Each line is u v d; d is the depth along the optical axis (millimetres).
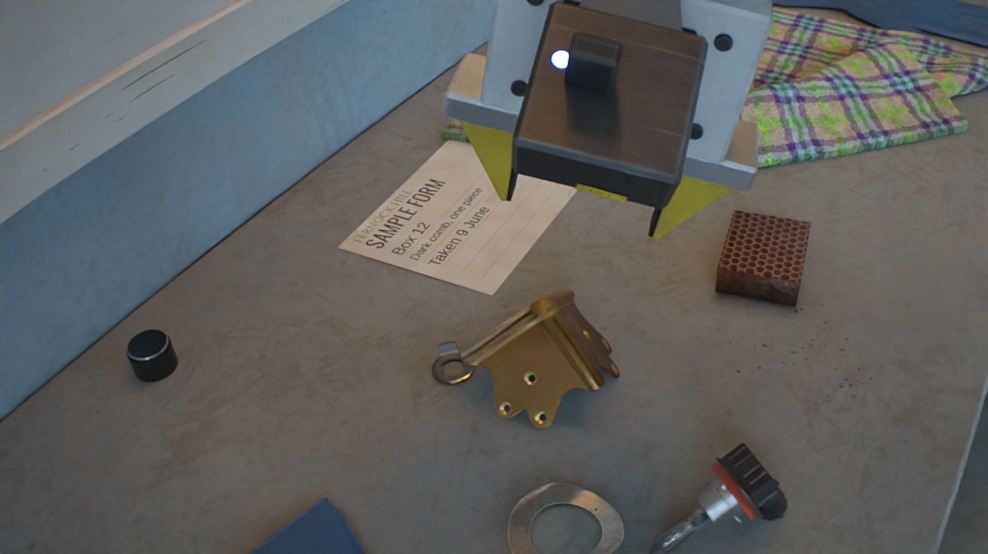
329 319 512
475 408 455
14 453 445
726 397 448
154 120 504
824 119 617
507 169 373
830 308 491
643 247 543
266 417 458
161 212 530
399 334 499
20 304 461
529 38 309
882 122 620
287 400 467
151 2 476
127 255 517
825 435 424
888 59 664
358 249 558
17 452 446
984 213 546
